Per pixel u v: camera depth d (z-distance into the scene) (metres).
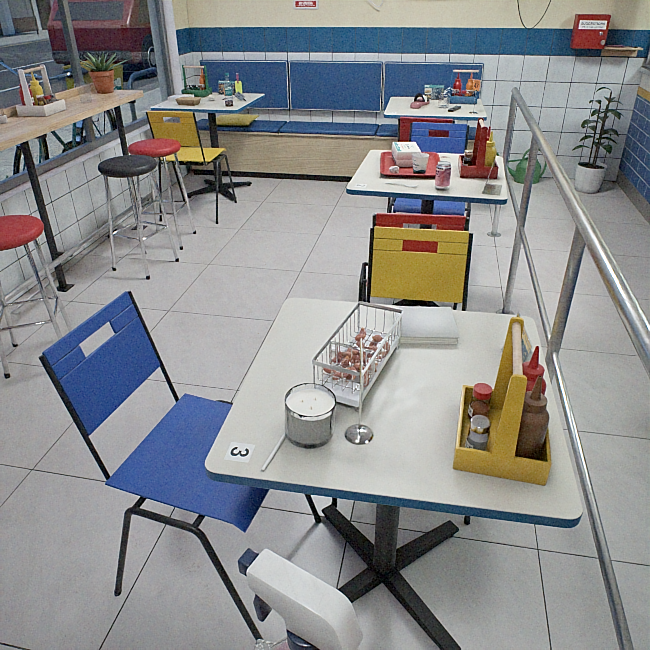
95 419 1.437
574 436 1.480
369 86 4.938
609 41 4.453
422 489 1.033
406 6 4.619
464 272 1.944
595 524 1.240
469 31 4.618
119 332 1.532
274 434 1.163
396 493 1.026
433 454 1.108
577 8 4.386
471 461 1.051
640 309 1.137
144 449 1.541
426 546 1.737
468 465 1.058
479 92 4.787
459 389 1.282
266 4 4.820
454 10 4.565
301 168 5.024
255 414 1.217
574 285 1.691
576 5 4.378
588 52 4.521
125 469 1.477
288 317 1.566
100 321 1.473
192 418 1.651
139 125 4.541
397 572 1.646
